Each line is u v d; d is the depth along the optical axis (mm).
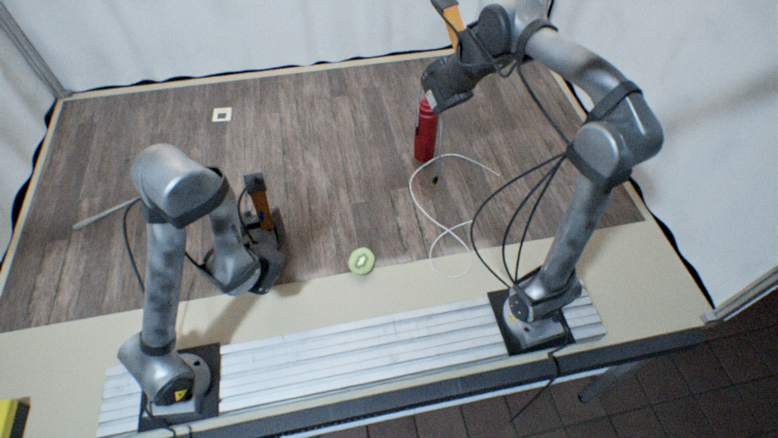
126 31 1226
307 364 832
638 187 2042
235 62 1362
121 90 1331
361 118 1268
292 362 838
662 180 1036
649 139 496
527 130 1245
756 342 1630
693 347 935
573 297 784
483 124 1258
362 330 878
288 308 939
